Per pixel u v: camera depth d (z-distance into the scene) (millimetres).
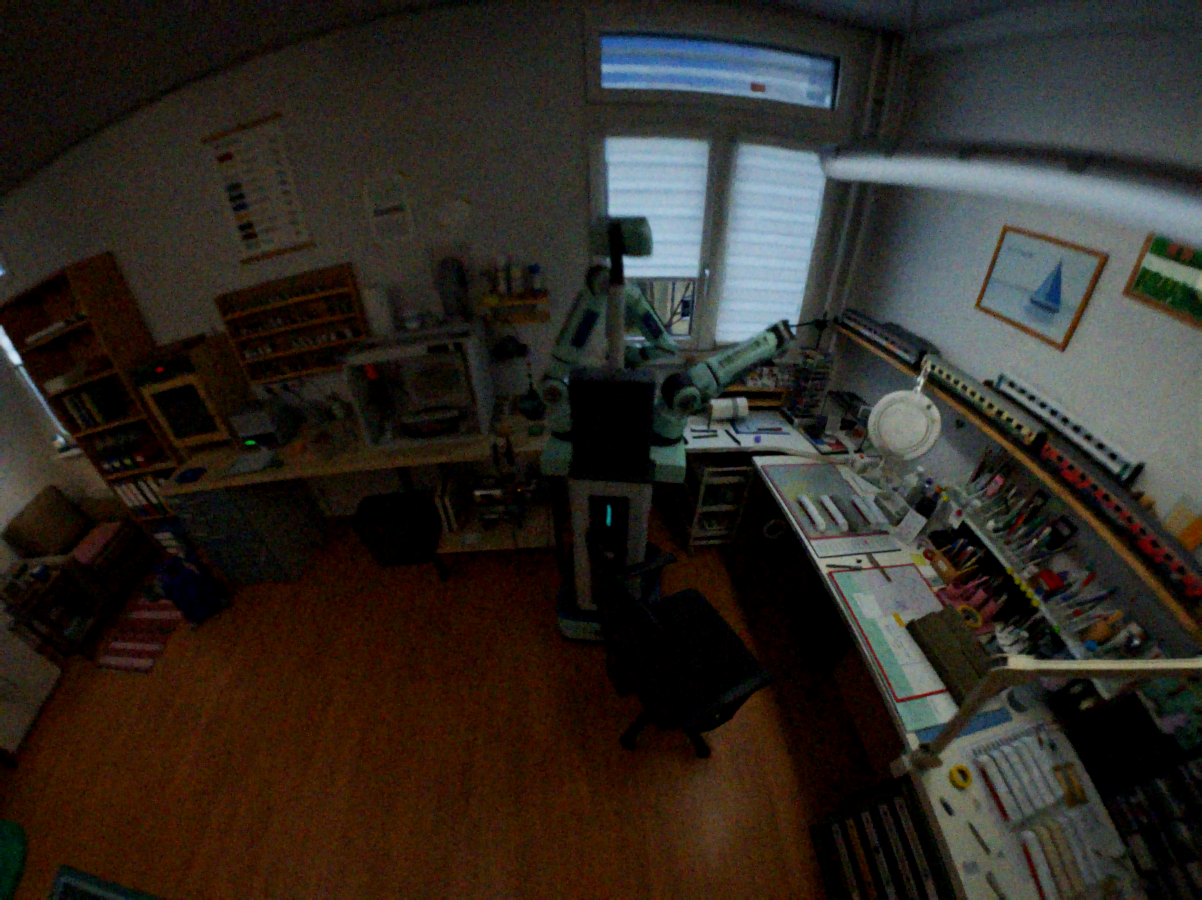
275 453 1923
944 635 1089
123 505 2190
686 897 1243
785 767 1555
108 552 2137
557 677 1937
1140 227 321
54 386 1551
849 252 1723
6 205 1043
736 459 2277
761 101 1274
